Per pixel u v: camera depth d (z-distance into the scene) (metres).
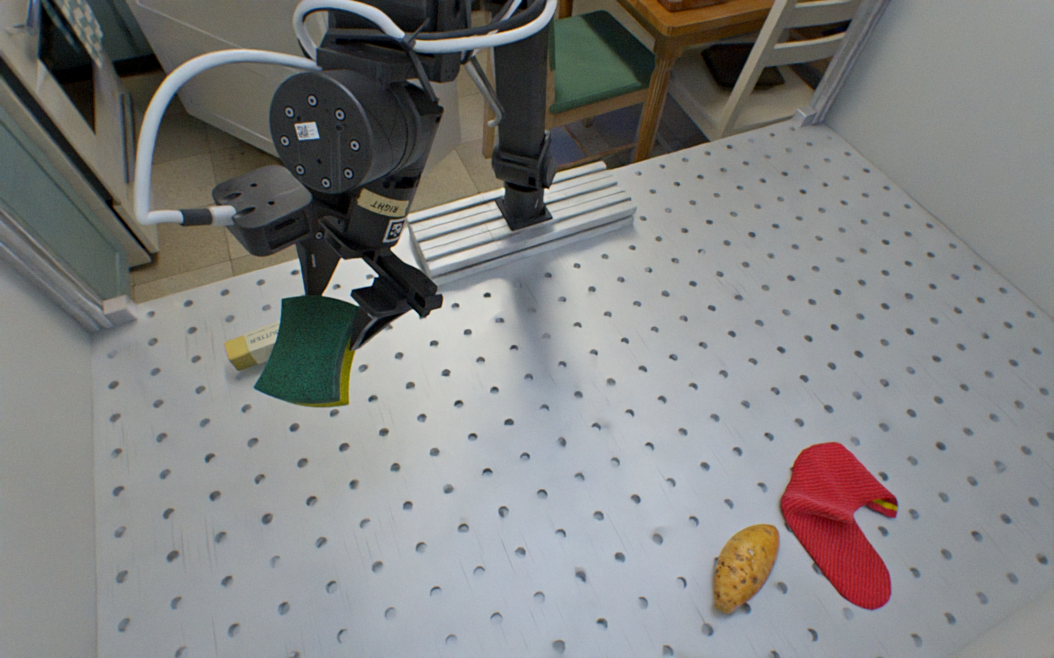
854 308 0.825
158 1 1.709
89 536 0.595
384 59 0.312
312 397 0.422
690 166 0.991
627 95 1.776
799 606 0.594
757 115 1.692
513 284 0.824
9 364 0.565
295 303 0.453
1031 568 0.626
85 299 0.702
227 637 0.557
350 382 0.722
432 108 0.358
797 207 0.942
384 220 0.382
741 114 1.692
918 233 0.919
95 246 1.551
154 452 0.660
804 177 0.986
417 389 0.720
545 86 0.649
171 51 1.884
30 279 0.649
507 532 0.625
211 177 2.093
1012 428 0.724
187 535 0.609
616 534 0.628
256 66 1.676
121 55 2.313
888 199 0.963
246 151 2.183
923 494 0.669
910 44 0.887
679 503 0.651
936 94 0.875
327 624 0.567
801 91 1.774
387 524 0.624
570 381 0.736
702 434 0.701
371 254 0.412
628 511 0.643
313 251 0.442
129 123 1.863
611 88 1.708
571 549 0.617
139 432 0.673
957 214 0.906
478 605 0.582
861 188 0.976
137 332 0.751
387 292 0.391
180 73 0.277
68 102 1.489
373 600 0.581
